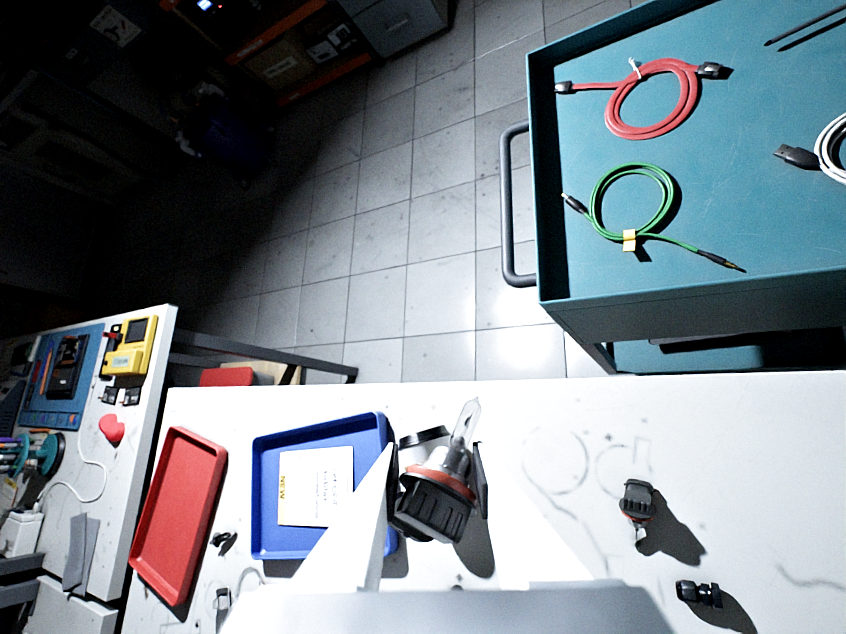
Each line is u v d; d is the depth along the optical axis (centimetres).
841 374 33.9
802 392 34.9
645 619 6.0
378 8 170.4
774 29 44.4
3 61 262.8
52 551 98.9
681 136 46.8
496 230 146.6
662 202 45.8
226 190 252.6
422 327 152.9
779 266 39.1
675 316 50.2
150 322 97.8
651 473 39.1
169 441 79.4
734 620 33.6
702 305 45.5
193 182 278.6
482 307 142.1
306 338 183.3
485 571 44.7
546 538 10.4
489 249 146.2
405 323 157.3
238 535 65.4
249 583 61.7
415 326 154.6
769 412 35.7
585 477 42.0
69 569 90.6
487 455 15.4
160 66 231.5
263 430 68.3
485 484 13.6
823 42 41.7
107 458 96.3
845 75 40.1
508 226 59.7
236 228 235.8
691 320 51.7
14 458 101.3
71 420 110.1
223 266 233.1
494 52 167.6
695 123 46.3
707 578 35.1
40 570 104.1
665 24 51.0
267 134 229.4
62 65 203.8
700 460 37.4
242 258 225.1
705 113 46.0
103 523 90.3
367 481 13.6
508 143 63.6
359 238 181.5
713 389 38.2
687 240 43.8
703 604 34.8
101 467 96.7
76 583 89.1
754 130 43.0
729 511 35.5
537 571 9.2
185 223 270.0
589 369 119.1
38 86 252.8
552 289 50.3
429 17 173.4
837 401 33.6
